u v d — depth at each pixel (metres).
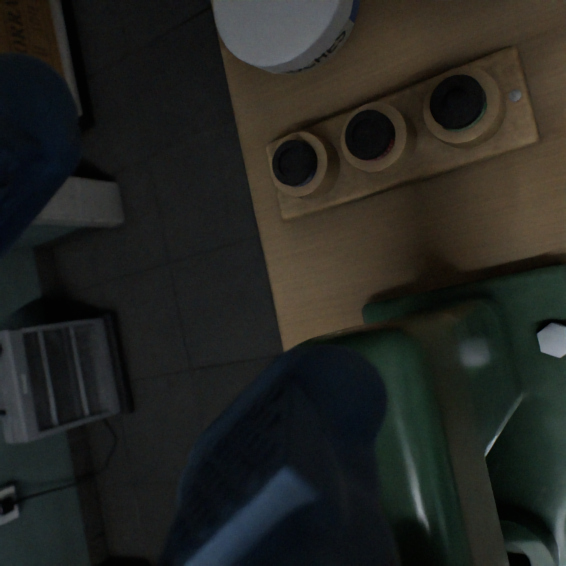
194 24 1.485
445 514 0.155
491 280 0.289
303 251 0.359
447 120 0.272
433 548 0.154
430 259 0.318
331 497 0.063
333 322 0.350
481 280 0.292
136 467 1.669
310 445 0.071
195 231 1.516
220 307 1.486
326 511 0.062
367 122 0.295
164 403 1.601
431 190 0.316
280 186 0.330
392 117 0.295
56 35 1.610
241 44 0.334
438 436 0.158
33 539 1.558
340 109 0.341
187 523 0.076
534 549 0.266
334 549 0.060
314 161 0.315
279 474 0.062
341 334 0.174
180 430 1.576
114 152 1.653
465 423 0.178
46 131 0.085
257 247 1.419
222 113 1.453
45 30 1.579
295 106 0.357
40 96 0.084
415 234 0.322
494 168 0.299
